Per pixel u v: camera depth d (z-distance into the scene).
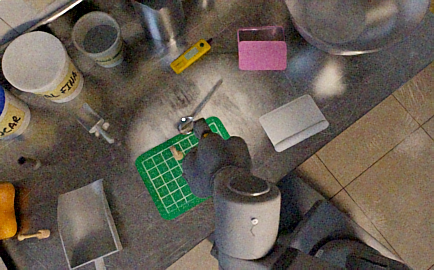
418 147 1.762
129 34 0.945
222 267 0.441
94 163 0.869
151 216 0.840
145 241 0.828
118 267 0.816
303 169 1.741
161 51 0.934
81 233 0.826
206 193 0.558
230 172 0.473
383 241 1.664
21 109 0.852
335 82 0.912
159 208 0.842
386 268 0.565
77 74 0.867
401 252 1.653
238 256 0.414
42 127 0.890
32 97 0.908
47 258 0.821
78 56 0.932
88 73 0.921
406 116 1.797
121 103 0.903
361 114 0.893
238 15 0.956
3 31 0.811
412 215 1.690
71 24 0.904
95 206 0.844
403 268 0.574
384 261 0.580
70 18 0.884
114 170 0.865
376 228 1.679
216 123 0.887
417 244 1.661
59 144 0.880
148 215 0.841
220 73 0.919
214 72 0.920
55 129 0.889
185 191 0.850
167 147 0.874
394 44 0.772
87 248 0.820
